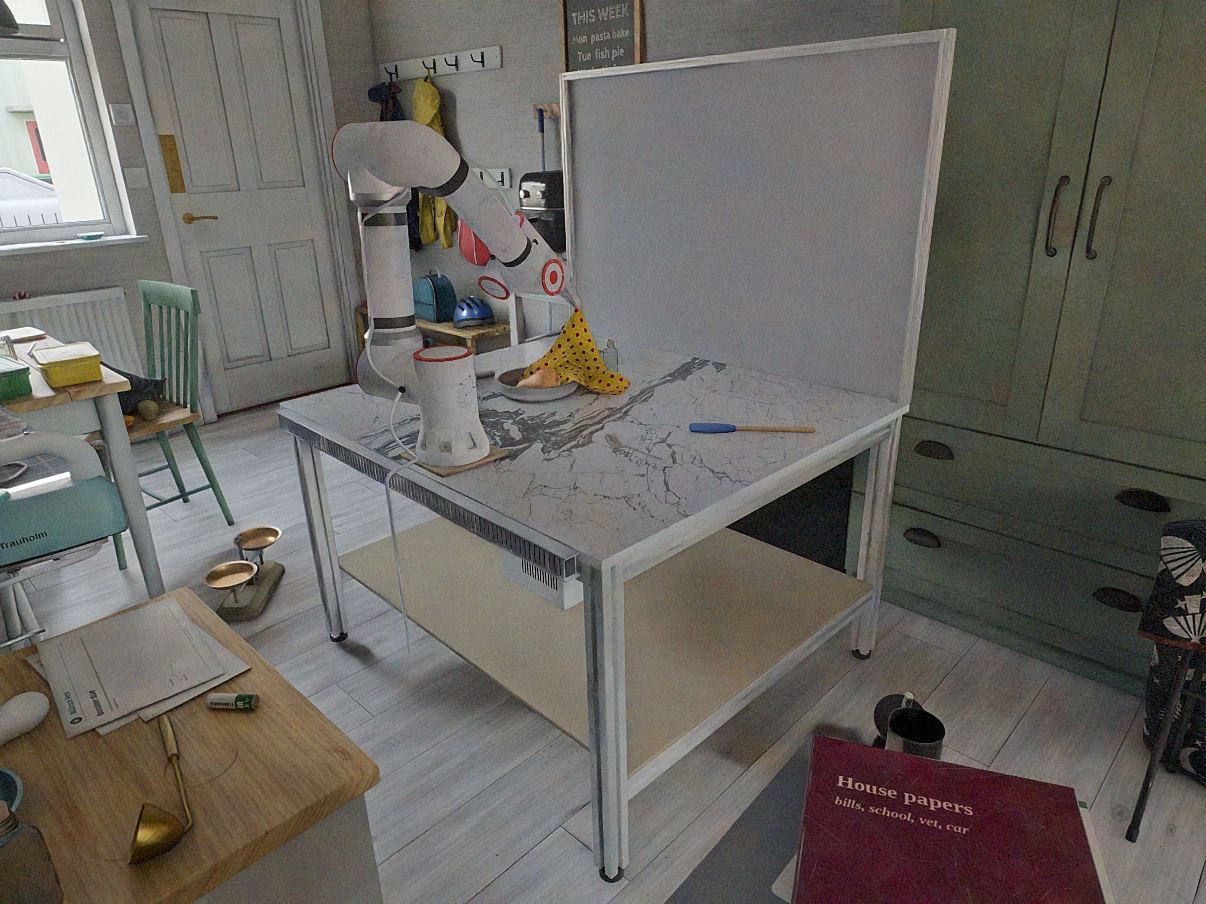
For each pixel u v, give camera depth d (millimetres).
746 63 1921
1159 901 1421
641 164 2244
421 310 4080
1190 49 1489
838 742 852
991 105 1747
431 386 1517
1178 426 1671
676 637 1812
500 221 1564
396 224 1515
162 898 602
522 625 1875
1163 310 1633
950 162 1839
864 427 1722
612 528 1309
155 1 3527
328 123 4118
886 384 1886
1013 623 2037
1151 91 1547
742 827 793
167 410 2802
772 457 1574
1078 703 1911
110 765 733
